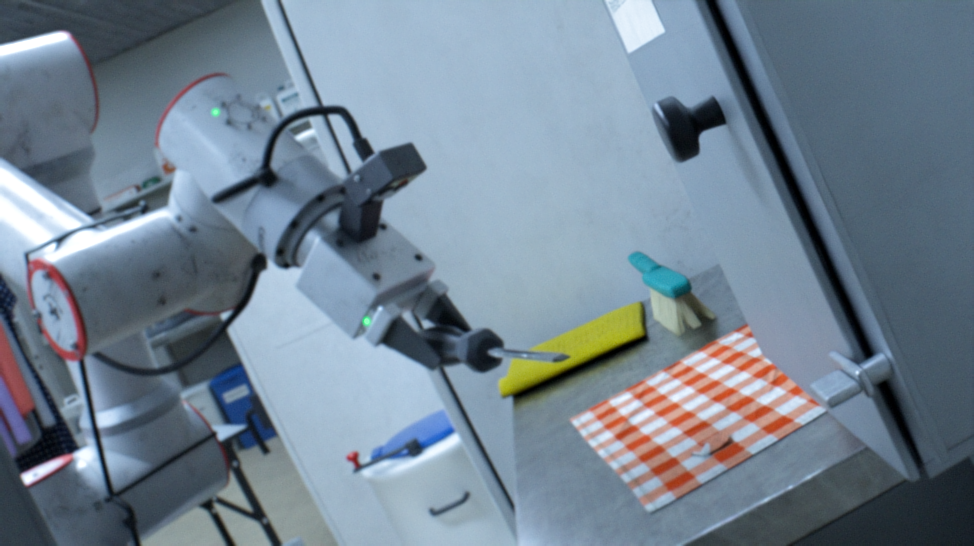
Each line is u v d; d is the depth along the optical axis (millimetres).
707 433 874
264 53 6827
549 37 1544
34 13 4761
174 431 969
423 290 726
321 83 1440
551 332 1502
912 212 494
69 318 628
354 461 2133
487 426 1459
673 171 1579
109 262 657
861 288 449
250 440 5994
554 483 894
